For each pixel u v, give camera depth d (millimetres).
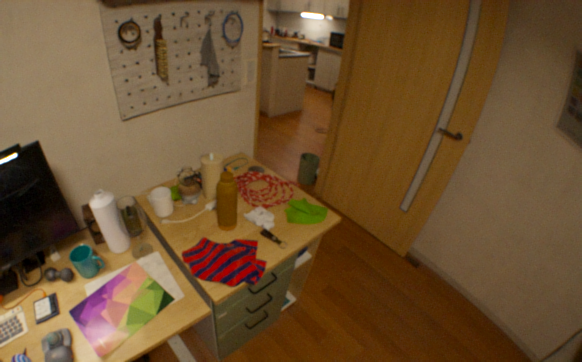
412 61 1125
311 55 4400
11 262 678
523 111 791
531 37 535
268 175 1170
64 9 548
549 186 797
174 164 1159
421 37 1007
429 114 1201
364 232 1975
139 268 866
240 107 1180
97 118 832
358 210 1963
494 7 581
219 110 1124
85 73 714
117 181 1033
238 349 1375
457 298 1508
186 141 1123
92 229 888
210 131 1166
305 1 3839
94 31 646
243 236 938
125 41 674
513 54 686
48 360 598
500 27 621
